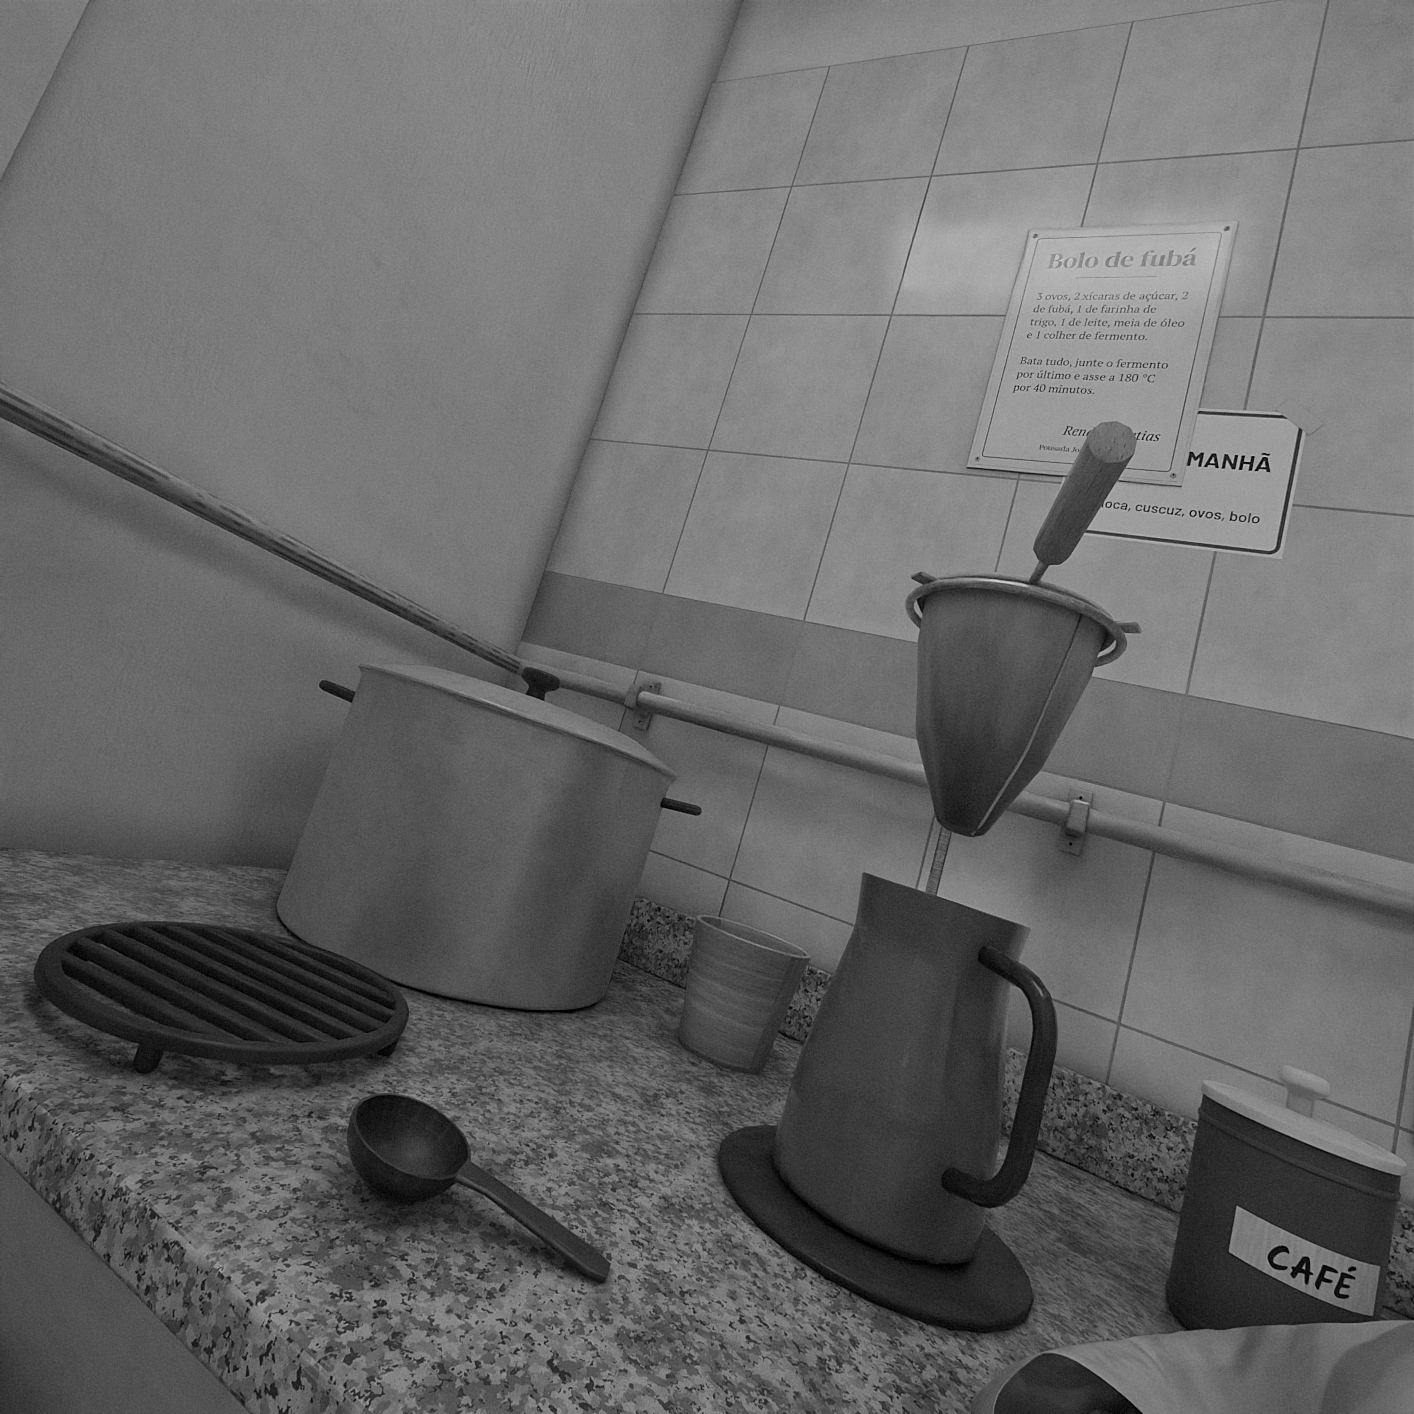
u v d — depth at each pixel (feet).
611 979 2.473
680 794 2.942
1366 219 2.522
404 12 2.365
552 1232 0.966
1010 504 2.736
